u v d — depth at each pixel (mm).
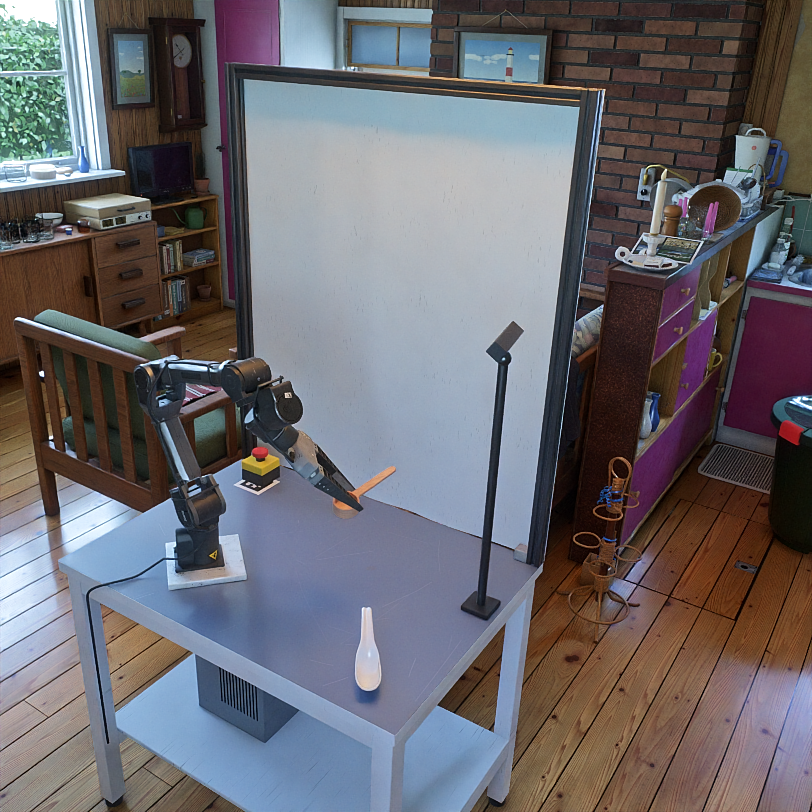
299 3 4742
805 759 2278
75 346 2770
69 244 4270
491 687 2484
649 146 3964
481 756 1950
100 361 2723
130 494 2886
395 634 1597
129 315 4673
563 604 2858
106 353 2689
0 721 2295
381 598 1697
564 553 3140
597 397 2821
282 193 1894
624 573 3037
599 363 2776
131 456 2813
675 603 2887
